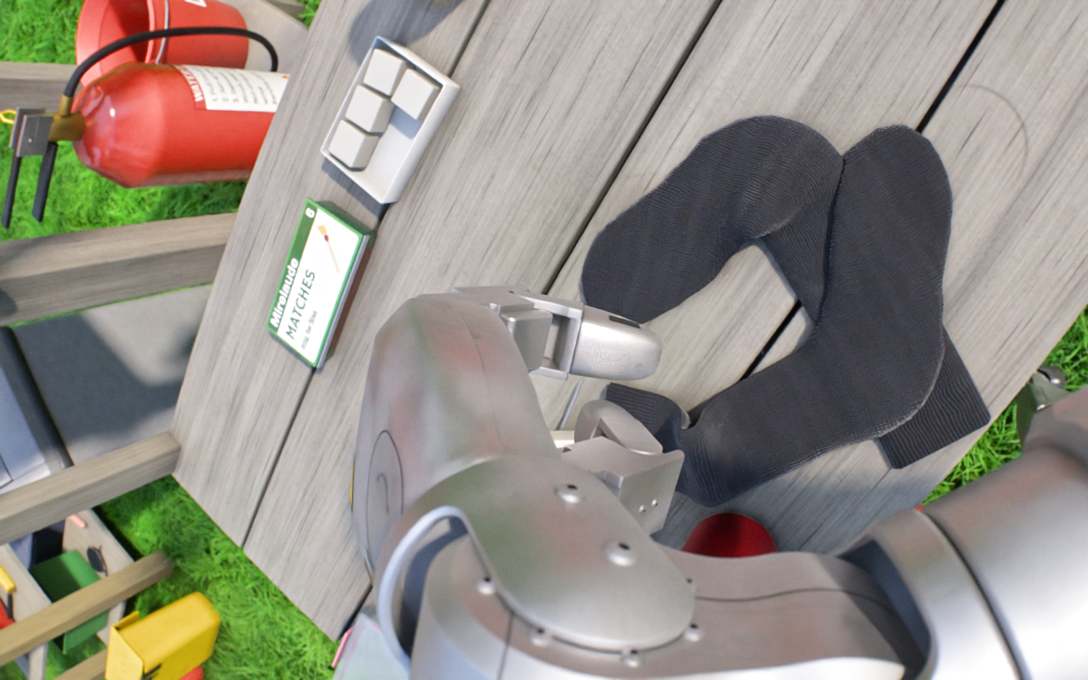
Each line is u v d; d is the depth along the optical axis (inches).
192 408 29.22
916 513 4.91
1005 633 3.87
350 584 27.09
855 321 16.84
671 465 8.56
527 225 20.83
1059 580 3.83
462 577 4.69
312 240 23.10
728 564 5.48
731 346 18.98
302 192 24.21
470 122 20.95
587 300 20.11
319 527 27.15
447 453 6.36
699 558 5.56
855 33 16.03
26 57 81.48
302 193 24.21
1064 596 3.77
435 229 22.18
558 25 19.21
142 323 62.00
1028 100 14.58
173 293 66.62
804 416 18.12
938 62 15.33
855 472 18.13
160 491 83.43
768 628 4.62
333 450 25.93
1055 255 14.98
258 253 25.67
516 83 20.09
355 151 21.76
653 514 8.65
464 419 6.65
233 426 28.20
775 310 18.29
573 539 4.89
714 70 17.71
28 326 52.64
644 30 18.25
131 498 86.99
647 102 18.63
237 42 46.77
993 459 43.19
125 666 75.33
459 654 4.16
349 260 22.59
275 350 26.23
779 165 16.59
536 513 5.20
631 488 8.00
